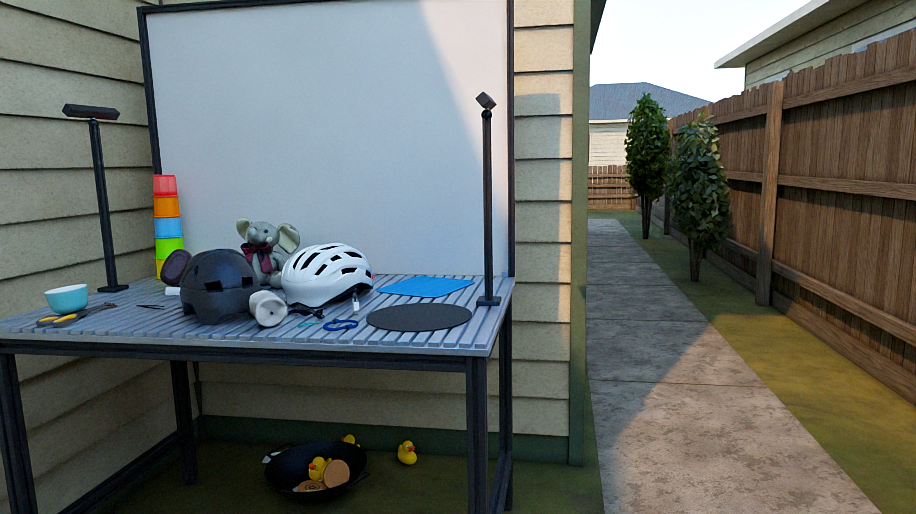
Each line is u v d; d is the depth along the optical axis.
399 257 1.938
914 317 2.766
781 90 4.305
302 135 1.926
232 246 2.034
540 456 2.279
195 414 2.468
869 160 3.183
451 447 2.337
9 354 1.442
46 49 1.746
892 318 2.894
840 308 3.499
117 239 2.031
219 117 1.965
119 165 2.032
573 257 2.116
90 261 1.927
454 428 2.311
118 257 2.047
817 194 3.827
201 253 1.429
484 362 1.213
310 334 1.286
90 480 1.921
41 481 1.749
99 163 1.718
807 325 3.908
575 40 1.995
